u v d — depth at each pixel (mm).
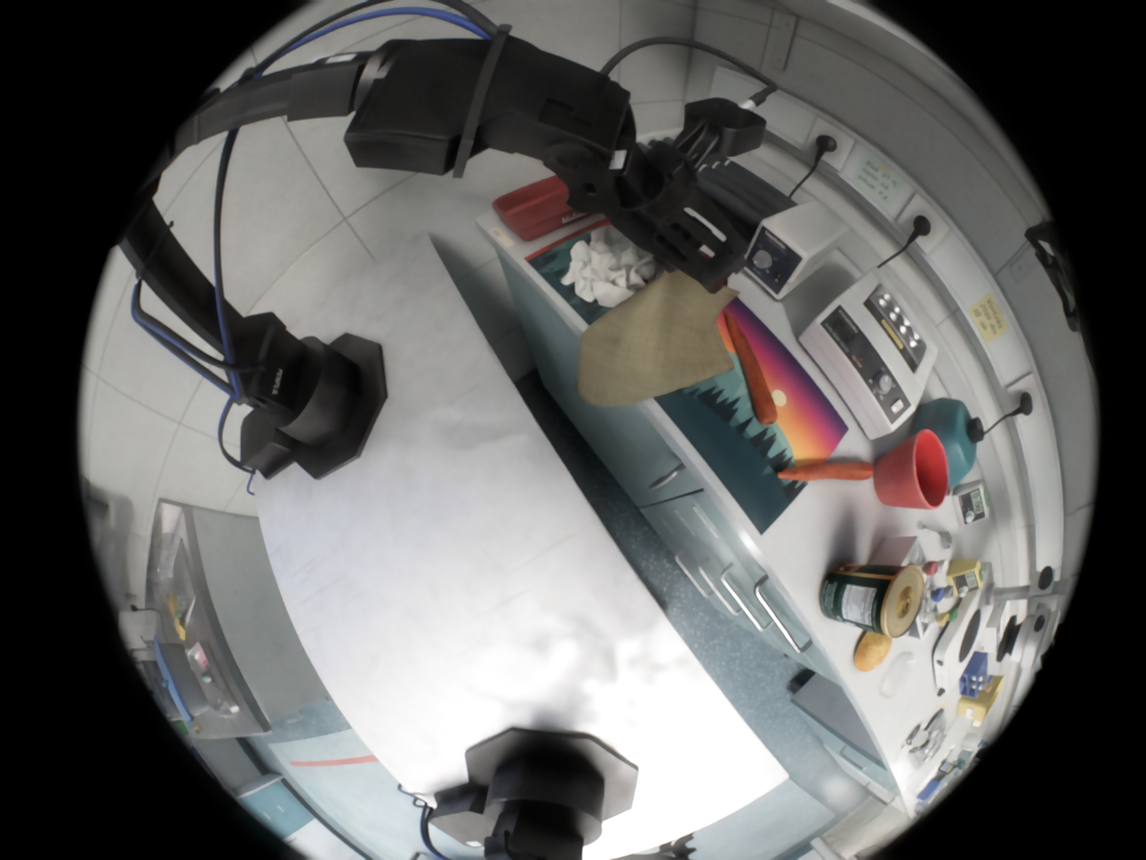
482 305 781
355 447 321
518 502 311
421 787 191
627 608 279
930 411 310
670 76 392
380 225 412
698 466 348
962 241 175
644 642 268
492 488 315
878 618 184
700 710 240
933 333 352
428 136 69
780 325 402
